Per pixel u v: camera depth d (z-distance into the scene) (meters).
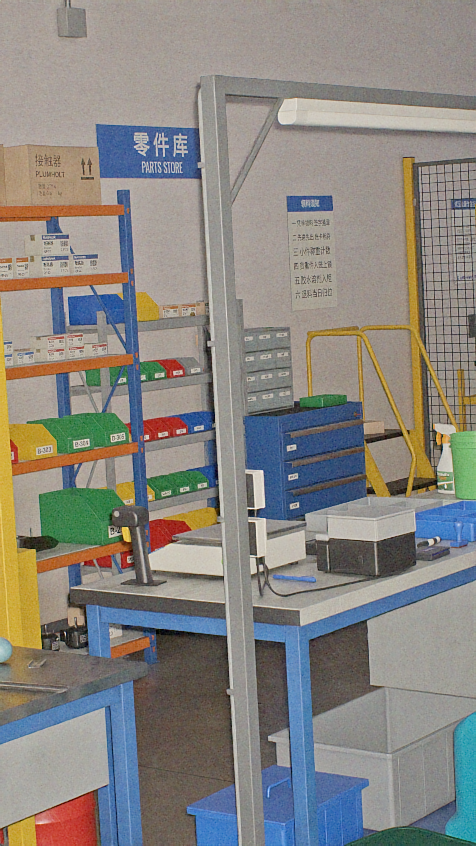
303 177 9.094
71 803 4.571
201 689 6.933
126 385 7.558
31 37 7.472
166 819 5.344
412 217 9.849
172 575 4.453
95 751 3.909
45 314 7.562
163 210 8.190
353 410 8.629
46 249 7.030
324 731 4.999
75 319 7.585
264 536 3.983
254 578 4.351
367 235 9.586
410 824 4.674
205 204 3.913
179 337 8.296
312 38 9.144
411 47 9.927
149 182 8.106
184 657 7.507
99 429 7.194
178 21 8.261
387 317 9.760
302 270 9.092
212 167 3.877
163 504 7.768
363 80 9.536
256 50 8.755
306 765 4.017
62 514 7.284
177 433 7.849
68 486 7.597
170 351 8.244
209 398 8.391
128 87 7.980
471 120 4.741
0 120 7.331
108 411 7.462
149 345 8.121
